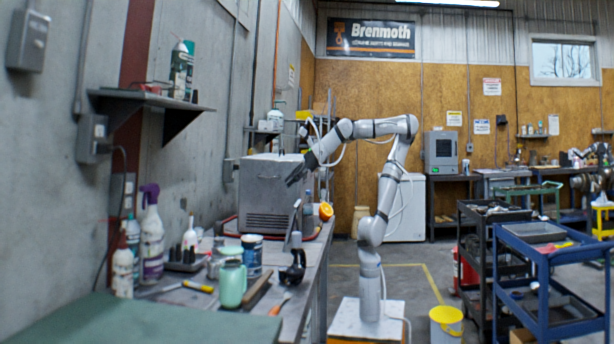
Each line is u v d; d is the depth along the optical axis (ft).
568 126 20.319
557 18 21.513
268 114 9.220
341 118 19.052
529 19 21.285
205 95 5.595
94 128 2.779
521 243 5.990
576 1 21.877
